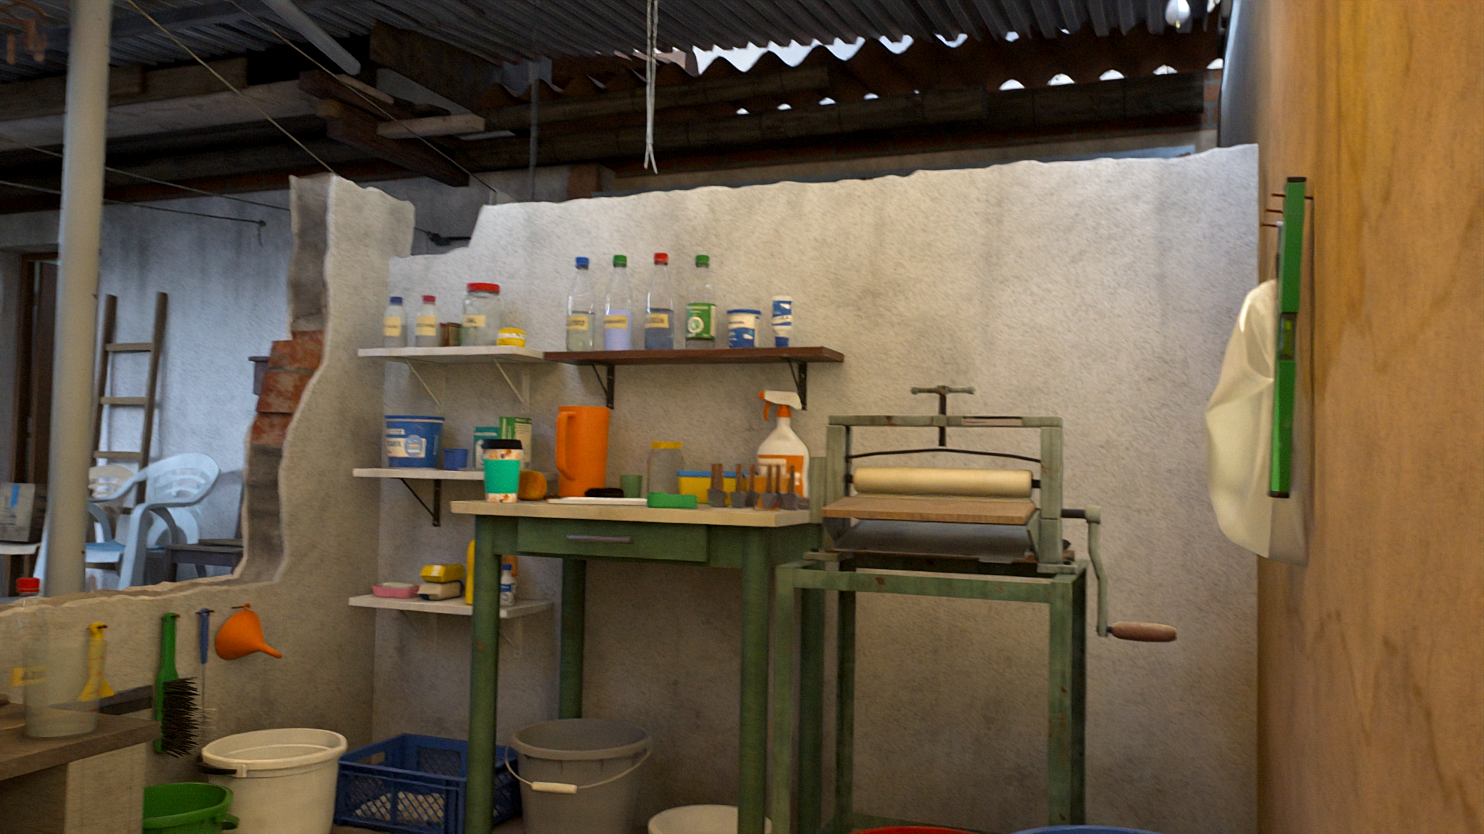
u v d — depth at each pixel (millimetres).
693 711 2619
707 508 2245
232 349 5686
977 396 2415
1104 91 4107
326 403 2782
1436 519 738
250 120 4913
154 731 1881
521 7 4099
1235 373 1466
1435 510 741
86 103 2435
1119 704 2280
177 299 5839
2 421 6468
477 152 4963
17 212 6544
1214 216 2260
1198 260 2266
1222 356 2242
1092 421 2326
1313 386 1365
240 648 2456
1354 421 1064
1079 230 2354
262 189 5874
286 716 2660
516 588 2737
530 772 2286
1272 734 1869
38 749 1698
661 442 2559
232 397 5671
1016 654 2359
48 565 2389
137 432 5896
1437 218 740
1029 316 2383
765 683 2111
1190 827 2221
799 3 3952
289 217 5593
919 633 2435
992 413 2401
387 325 2771
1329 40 1243
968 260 2436
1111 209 2333
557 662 2756
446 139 5014
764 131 4371
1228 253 2247
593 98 4657
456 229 5225
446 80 4658
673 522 2129
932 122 4122
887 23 4072
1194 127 4242
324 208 2822
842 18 4105
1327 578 1238
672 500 2206
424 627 2903
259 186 5883
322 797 2288
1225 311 2244
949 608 2414
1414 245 808
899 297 2488
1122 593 2288
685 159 5012
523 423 2703
